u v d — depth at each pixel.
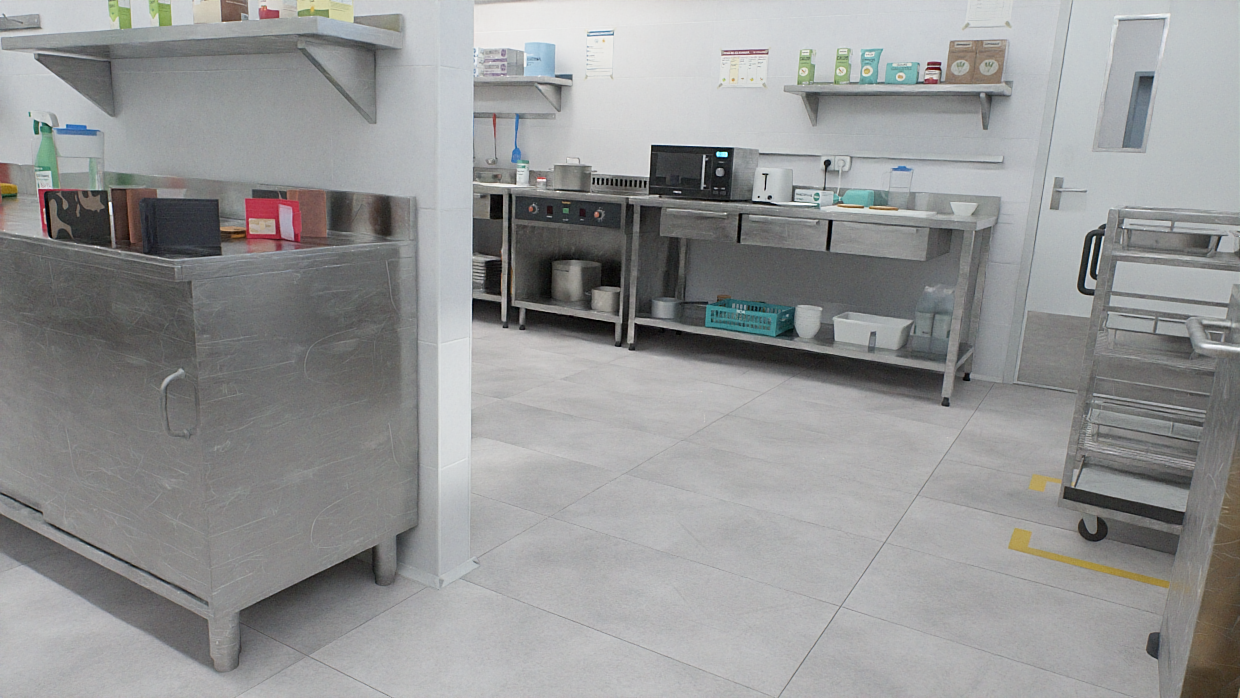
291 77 2.110
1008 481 3.041
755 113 4.945
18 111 2.827
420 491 2.117
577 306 5.096
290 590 2.081
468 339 2.093
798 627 2.017
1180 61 3.860
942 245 4.219
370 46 1.876
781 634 1.984
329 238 1.914
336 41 1.814
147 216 1.579
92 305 1.712
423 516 2.127
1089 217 4.151
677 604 2.097
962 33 4.308
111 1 2.185
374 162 2.010
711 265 5.256
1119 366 4.190
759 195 4.468
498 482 2.822
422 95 1.898
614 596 2.122
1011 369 4.446
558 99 5.591
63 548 2.241
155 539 1.737
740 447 3.277
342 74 1.874
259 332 1.644
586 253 5.655
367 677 1.754
